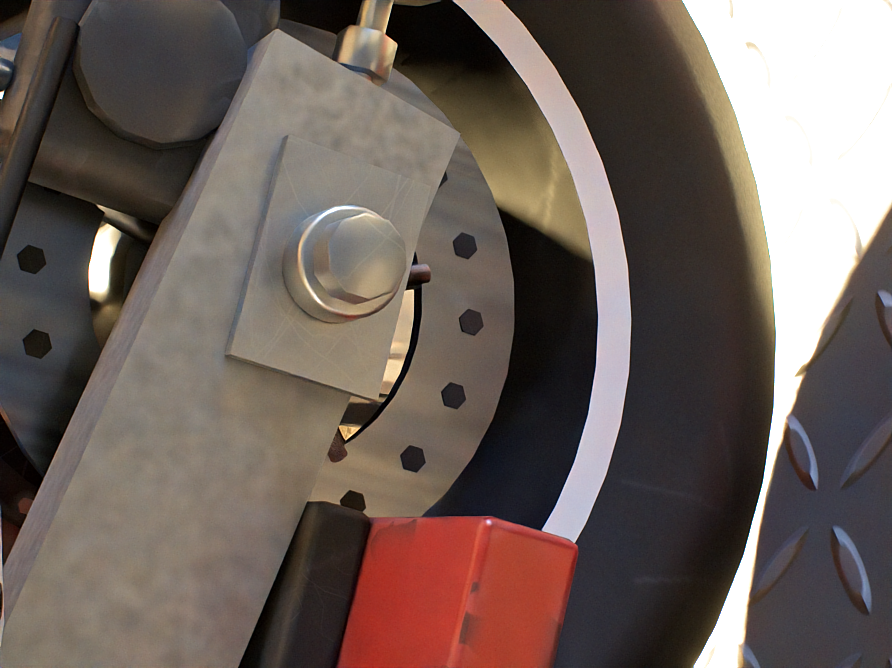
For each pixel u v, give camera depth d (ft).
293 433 1.055
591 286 1.334
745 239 1.358
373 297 1.017
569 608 1.282
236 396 1.043
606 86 1.331
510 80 1.327
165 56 1.075
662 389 1.327
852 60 1.618
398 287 1.048
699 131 1.339
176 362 1.031
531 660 0.930
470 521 0.941
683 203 1.337
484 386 1.236
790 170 1.657
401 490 1.204
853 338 1.494
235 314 1.048
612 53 1.328
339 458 1.186
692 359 1.330
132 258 1.164
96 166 1.076
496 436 1.368
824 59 1.660
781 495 1.520
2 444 1.425
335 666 1.042
